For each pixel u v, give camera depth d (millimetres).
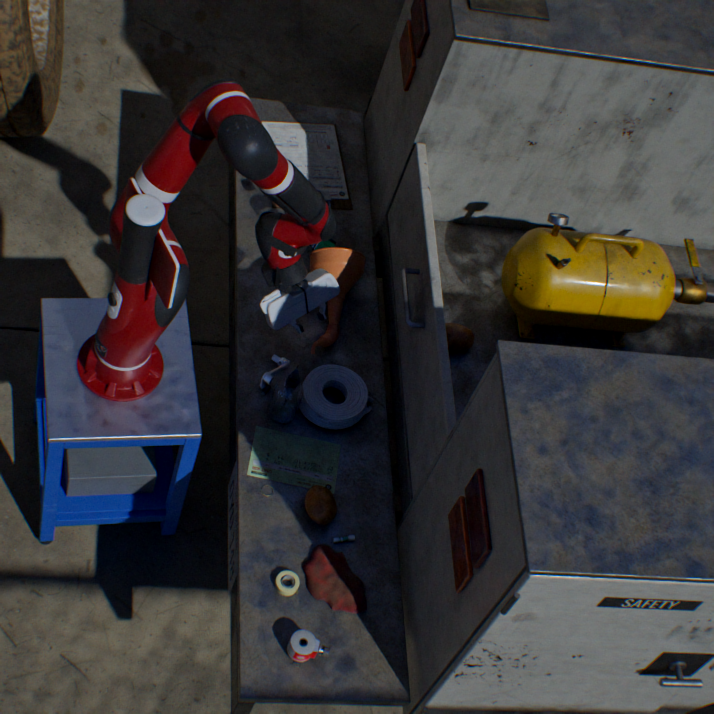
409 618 3115
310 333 3494
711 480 2578
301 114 3923
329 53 4907
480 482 2666
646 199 3681
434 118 3369
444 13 3248
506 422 2558
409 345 3329
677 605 2544
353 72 4881
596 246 3410
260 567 3094
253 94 4705
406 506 3220
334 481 3264
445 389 3021
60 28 4399
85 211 4253
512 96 3318
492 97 3318
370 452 3334
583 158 3525
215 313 4150
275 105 3919
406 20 3619
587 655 2742
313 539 3165
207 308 4153
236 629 3038
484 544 2601
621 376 2670
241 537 3125
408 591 3142
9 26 3635
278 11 4969
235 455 3283
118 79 4598
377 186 3794
